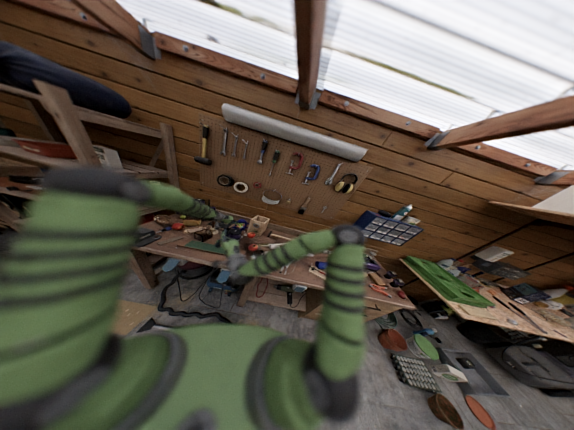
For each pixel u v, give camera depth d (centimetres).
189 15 50.8
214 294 122.3
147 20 60.9
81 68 71.6
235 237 93.2
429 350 117.5
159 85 73.0
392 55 43.3
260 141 83.2
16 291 14.5
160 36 60.7
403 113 73.7
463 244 121.2
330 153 82.2
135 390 21.9
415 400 93.5
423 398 95.6
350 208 108.6
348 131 77.9
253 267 36.1
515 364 119.0
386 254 137.3
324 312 28.5
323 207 106.7
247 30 51.1
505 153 75.6
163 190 28.1
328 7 37.3
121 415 20.7
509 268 118.1
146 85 73.4
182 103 77.3
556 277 135.9
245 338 38.1
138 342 27.2
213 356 33.2
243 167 93.9
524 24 29.1
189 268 113.7
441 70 44.0
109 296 19.9
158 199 27.1
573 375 122.5
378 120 71.7
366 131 77.2
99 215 18.3
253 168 93.7
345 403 21.1
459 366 121.8
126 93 76.3
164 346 28.4
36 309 14.9
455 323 170.8
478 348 146.1
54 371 15.6
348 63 53.4
